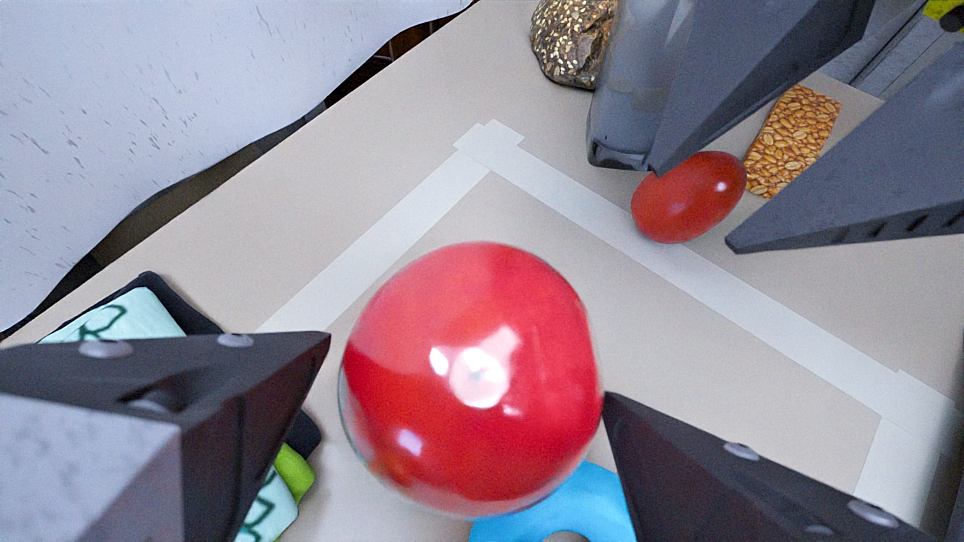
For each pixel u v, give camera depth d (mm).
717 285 279
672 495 80
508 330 88
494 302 90
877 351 262
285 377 78
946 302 278
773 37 100
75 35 216
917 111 83
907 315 273
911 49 1139
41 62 215
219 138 305
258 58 284
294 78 312
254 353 79
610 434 109
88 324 218
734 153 331
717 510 69
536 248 289
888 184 86
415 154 323
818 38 105
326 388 244
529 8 407
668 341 261
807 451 235
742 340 263
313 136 329
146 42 238
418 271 100
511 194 308
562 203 305
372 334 94
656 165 120
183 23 244
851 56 1320
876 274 286
